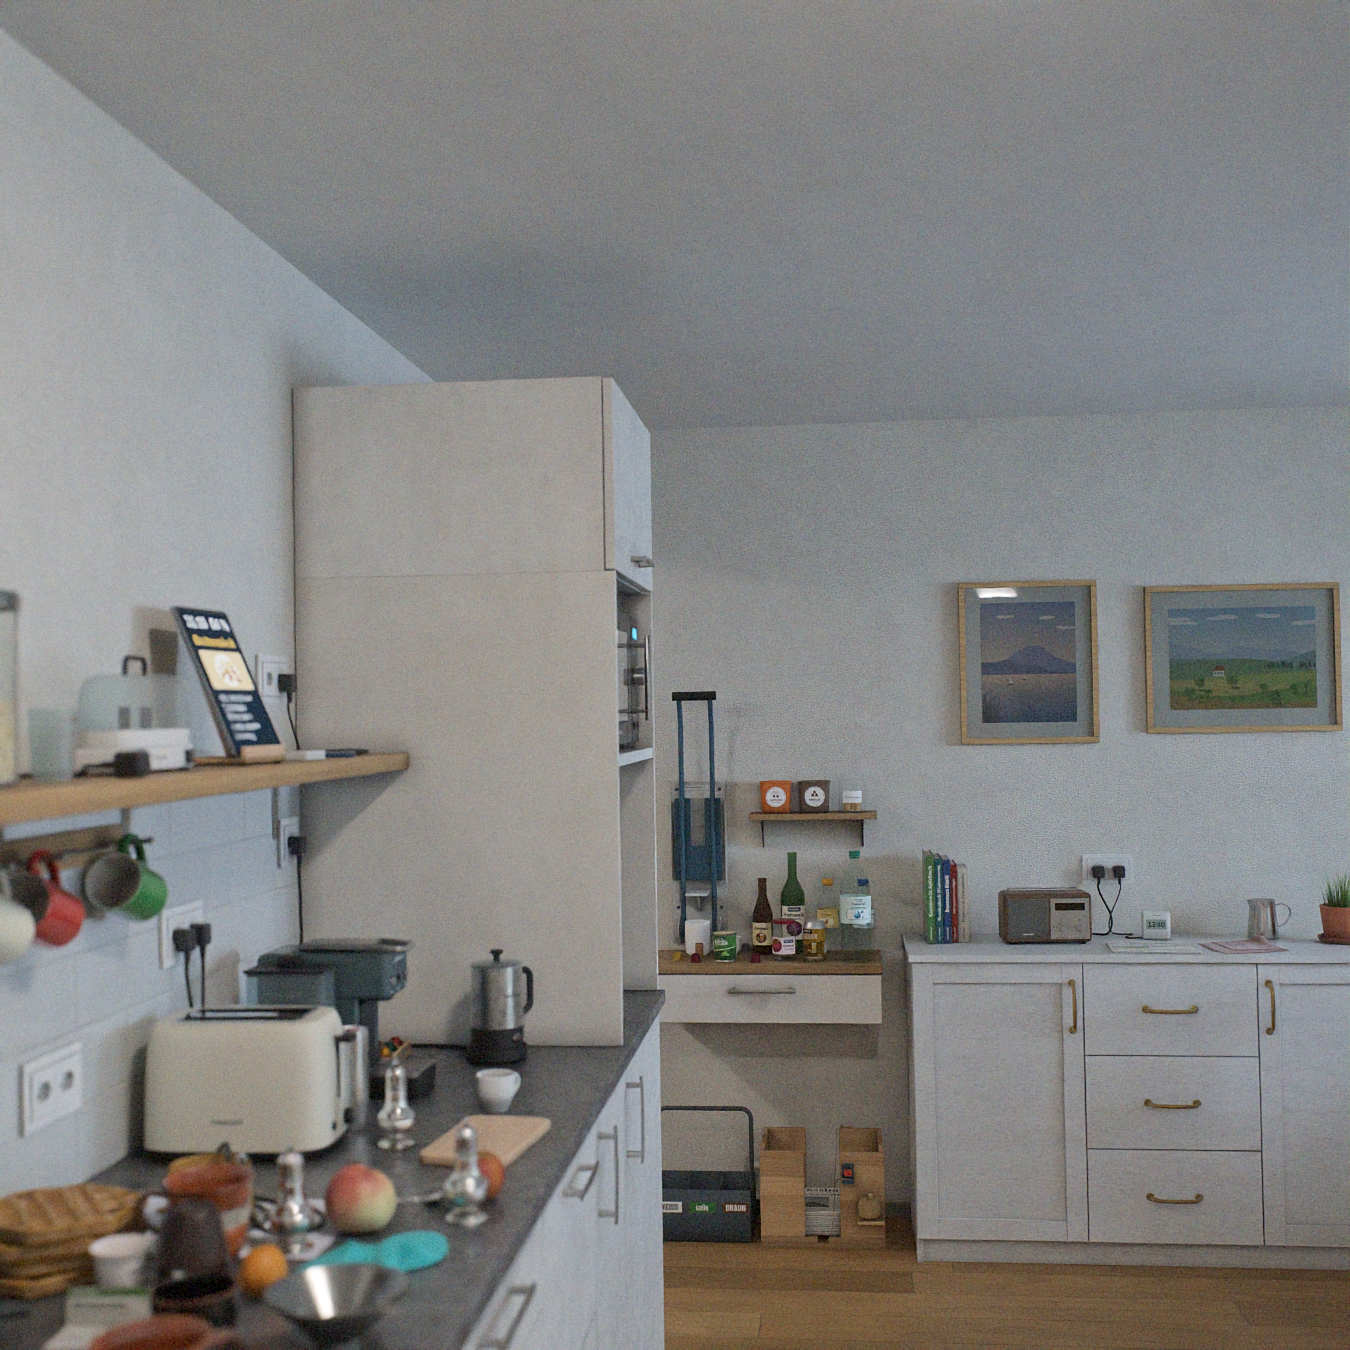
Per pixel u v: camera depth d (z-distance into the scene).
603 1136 2.597
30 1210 1.769
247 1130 2.187
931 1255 4.341
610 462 2.939
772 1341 3.808
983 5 1.951
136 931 2.284
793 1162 4.473
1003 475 4.735
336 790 2.979
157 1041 2.211
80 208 2.172
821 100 2.246
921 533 4.757
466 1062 2.801
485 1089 2.433
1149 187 2.649
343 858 2.975
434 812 2.958
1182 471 4.680
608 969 2.918
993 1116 4.308
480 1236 1.867
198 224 2.577
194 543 2.536
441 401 2.973
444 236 2.856
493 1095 2.430
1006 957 4.293
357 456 2.988
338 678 2.983
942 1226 4.308
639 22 1.983
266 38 2.013
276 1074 2.189
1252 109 2.309
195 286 2.560
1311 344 3.835
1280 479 4.650
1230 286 3.288
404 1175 2.119
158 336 2.416
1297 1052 4.228
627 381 4.132
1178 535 4.677
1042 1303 4.023
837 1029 4.752
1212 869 4.647
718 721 4.809
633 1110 3.048
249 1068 2.191
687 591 4.828
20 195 2.012
